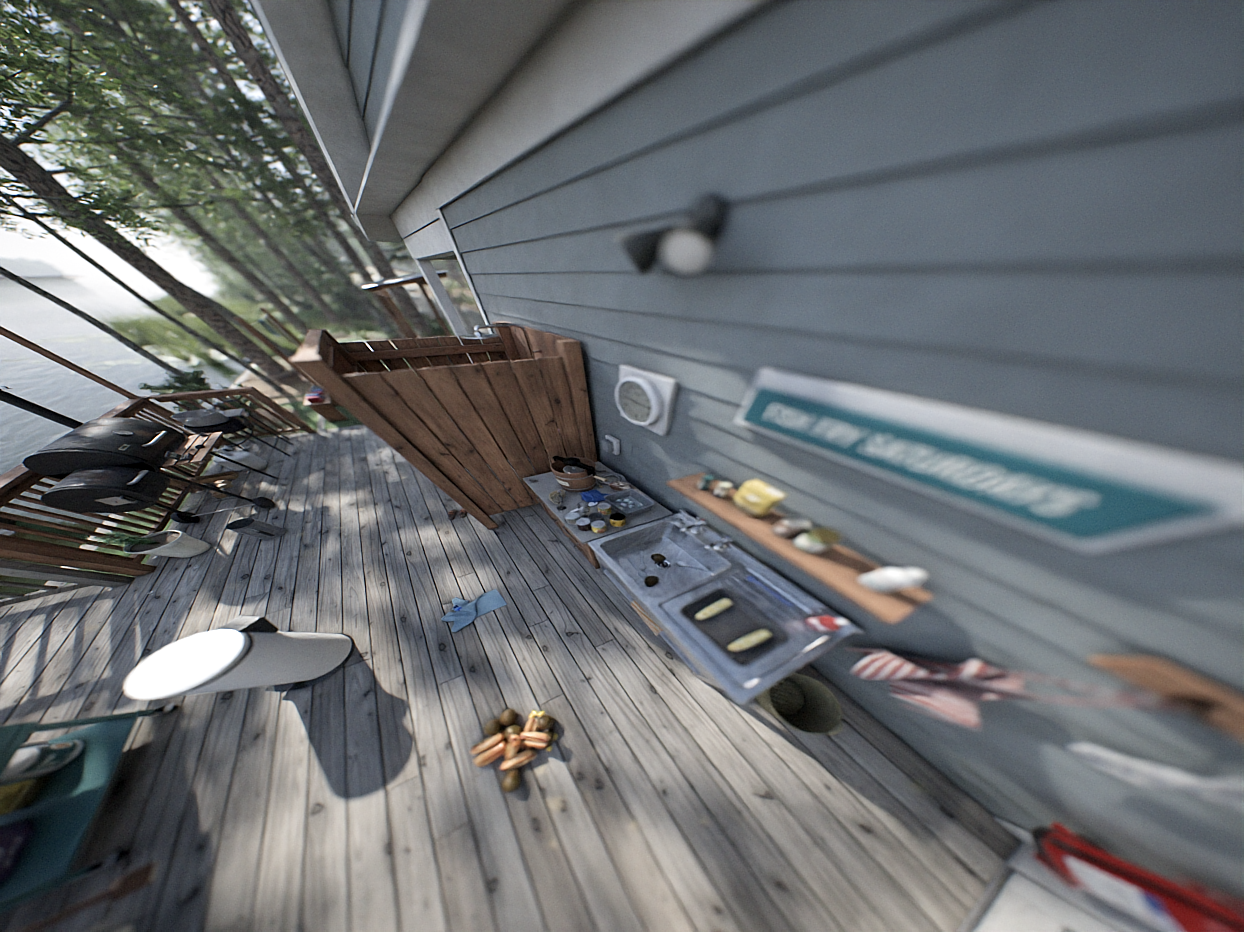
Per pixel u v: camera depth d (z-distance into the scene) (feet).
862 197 1.652
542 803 4.169
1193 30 0.922
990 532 2.123
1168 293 1.187
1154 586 1.679
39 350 8.734
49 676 5.444
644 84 2.115
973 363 1.710
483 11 2.153
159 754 4.567
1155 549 1.608
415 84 2.976
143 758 4.528
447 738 4.749
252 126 18.581
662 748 4.667
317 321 45.152
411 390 4.475
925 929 3.380
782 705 5.127
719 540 5.162
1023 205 1.304
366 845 3.851
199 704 5.102
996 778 3.617
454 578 7.272
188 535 7.671
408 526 8.774
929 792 4.286
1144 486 1.445
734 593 4.160
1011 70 1.158
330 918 3.411
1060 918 3.168
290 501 9.707
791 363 2.496
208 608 6.572
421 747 4.656
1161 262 1.152
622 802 4.183
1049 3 1.050
